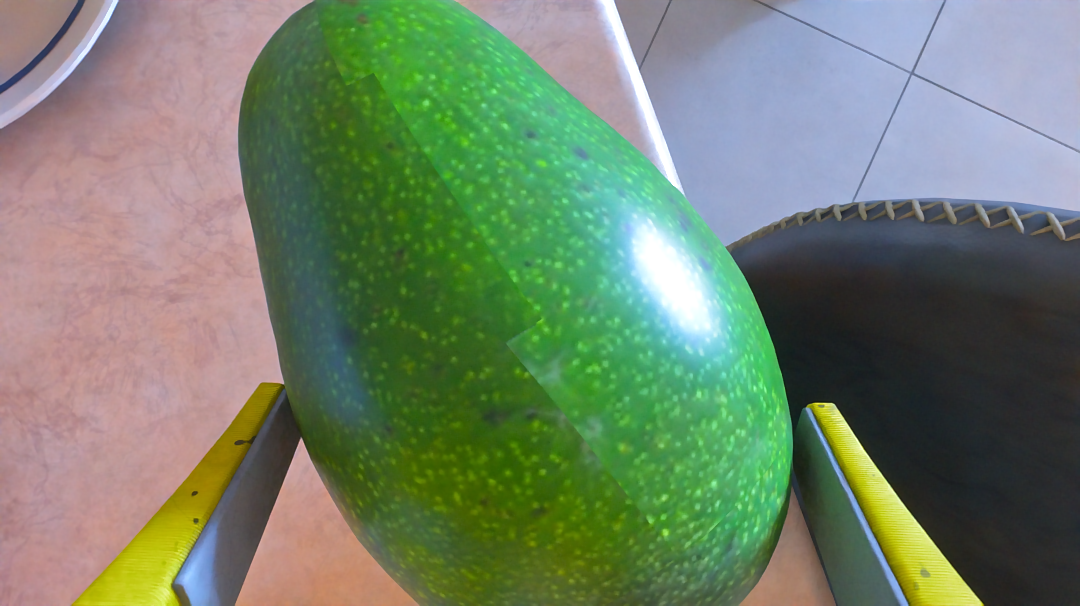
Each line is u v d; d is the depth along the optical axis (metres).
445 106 0.082
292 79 0.085
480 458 0.076
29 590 0.275
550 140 0.083
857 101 1.181
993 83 1.184
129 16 0.273
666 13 1.175
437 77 0.083
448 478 0.077
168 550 0.076
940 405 0.288
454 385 0.075
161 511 0.081
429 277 0.077
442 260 0.077
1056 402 0.236
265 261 0.091
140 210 0.274
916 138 1.183
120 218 0.274
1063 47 1.185
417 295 0.077
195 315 0.274
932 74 1.182
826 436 0.097
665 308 0.080
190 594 0.075
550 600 0.081
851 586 0.085
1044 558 0.344
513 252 0.077
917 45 1.182
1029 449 0.275
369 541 0.088
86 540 0.275
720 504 0.082
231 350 0.275
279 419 0.099
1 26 0.265
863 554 0.082
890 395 0.308
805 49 1.179
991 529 0.359
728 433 0.082
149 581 0.073
